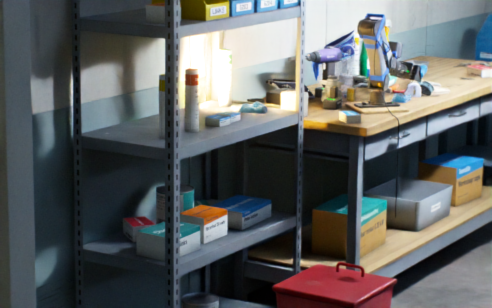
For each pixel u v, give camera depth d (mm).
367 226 5816
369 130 5300
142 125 5018
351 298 4420
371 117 5490
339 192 6711
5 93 2653
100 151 5011
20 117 2699
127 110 5123
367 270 5617
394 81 6250
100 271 5103
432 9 7392
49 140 4753
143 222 5043
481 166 6847
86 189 4968
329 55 5892
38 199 4741
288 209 6288
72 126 4853
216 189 5636
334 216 5767
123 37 5045
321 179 6531
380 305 4563
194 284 5676
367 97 5959
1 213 2714
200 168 5605
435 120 5976
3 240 2724
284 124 5225
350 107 5692
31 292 2795
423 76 6569
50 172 4779
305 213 6435
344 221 5748
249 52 5822
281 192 6212
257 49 5876
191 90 4866
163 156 4627
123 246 4940
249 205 5274
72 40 4757
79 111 4796
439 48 7538
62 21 4734
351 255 5471
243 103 5613
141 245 4814
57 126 4781
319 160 6490
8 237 2715
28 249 2770
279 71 6061
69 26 4769
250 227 5218
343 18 6520
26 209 2749
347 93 5859
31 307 2801
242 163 5687
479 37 7442
